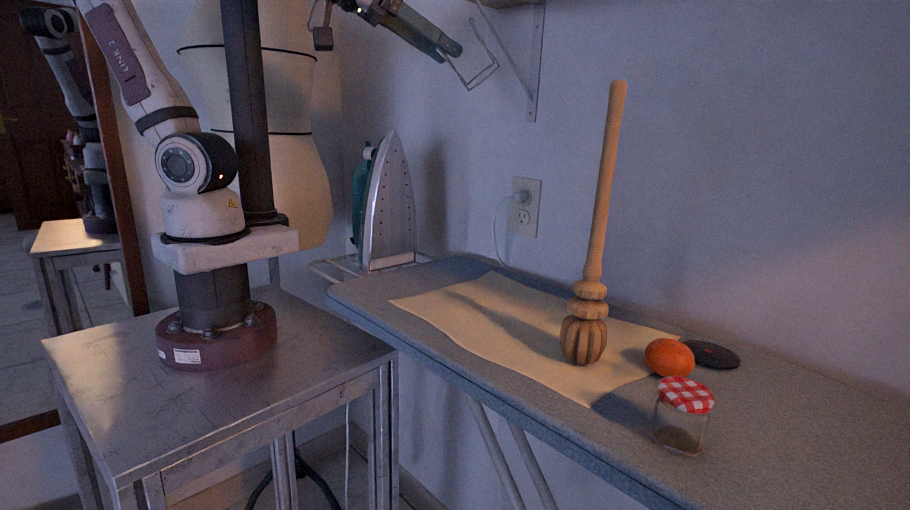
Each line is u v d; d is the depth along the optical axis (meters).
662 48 0.651
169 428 0.532
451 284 0.796
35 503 1.035
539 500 0.999
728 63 0.595
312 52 0.904
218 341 0.646
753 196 0.601
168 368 0.656
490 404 0.504
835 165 0.534
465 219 1.014
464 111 0.959
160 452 0.494
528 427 0.466
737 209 0.617
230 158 0.653
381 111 1.175
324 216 0.970
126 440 0.510
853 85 0.511
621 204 0.738
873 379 0.543
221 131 0.905
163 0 0.978
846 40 0.509
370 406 0.757
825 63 0.525
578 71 0.753
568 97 0.774
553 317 0.674
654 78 0.666
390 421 0.769
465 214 1.012
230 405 0.578
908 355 0.517
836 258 0.549
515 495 0.695
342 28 1.239
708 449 0.407
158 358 0.681
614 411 0.457
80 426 0.583
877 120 0.502
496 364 0.537
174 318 0.712
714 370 0.542
